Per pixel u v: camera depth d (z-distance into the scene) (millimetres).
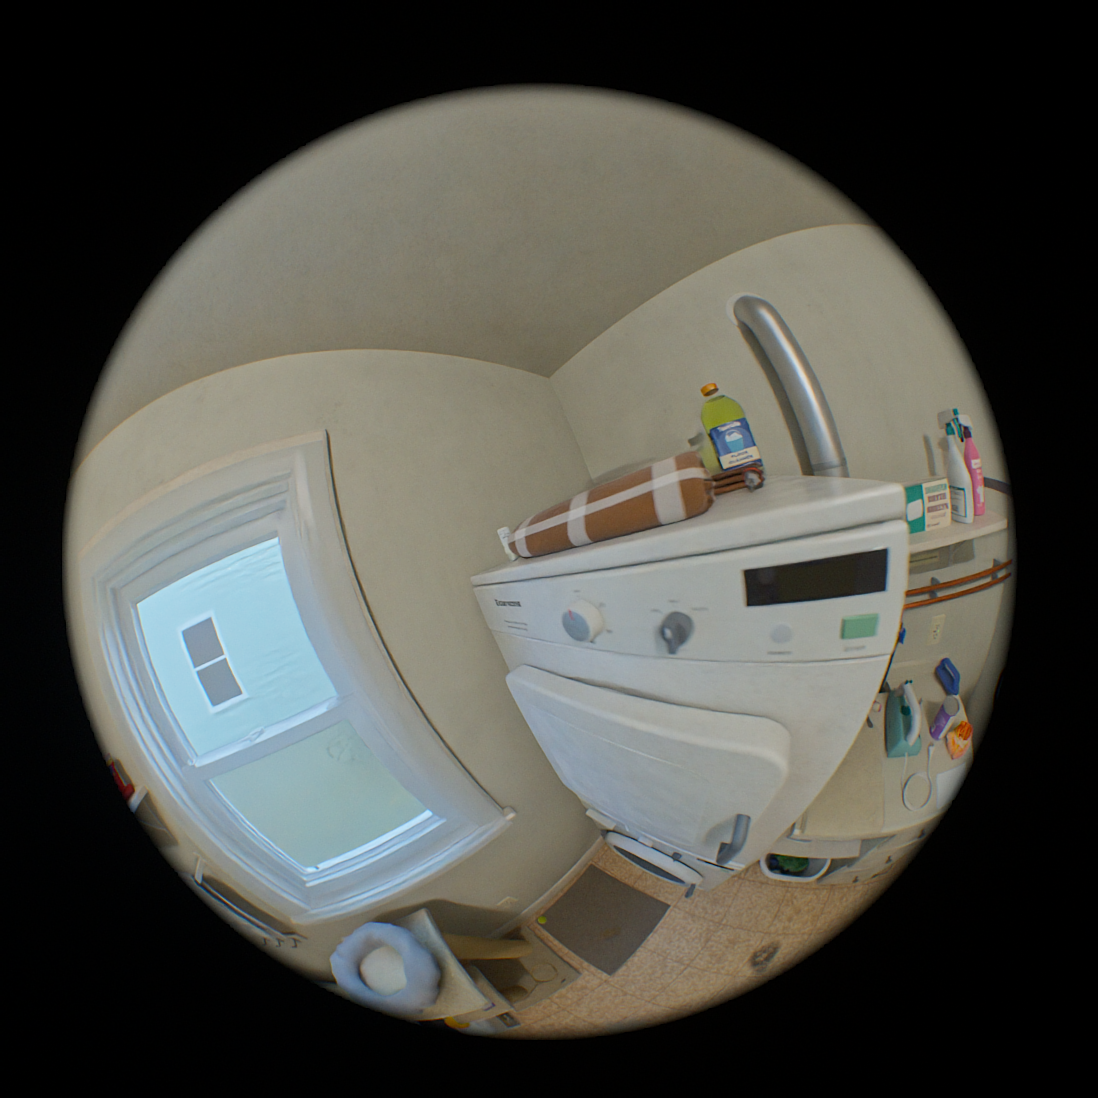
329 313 218
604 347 656
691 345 456
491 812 422
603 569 237
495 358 662
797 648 102
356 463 393
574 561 251
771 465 445
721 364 425
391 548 435
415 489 482
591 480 940
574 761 330
